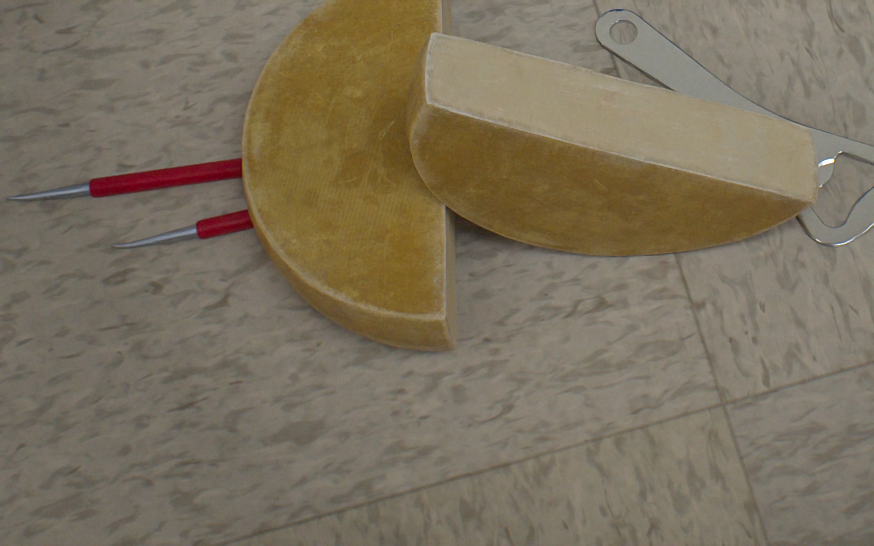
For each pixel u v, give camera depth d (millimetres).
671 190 698
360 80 735
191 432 707
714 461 702
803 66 776
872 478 699
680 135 694
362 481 699
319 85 735
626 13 784
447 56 666
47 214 746
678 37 782
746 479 699
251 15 786
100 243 741
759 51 779
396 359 720
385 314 690
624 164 683
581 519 693
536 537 690
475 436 706
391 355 721
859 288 733
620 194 699
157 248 740
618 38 782
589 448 704
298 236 705
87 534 690
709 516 693
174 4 789
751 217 715
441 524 692
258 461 702
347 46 742
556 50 779
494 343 723
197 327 726
